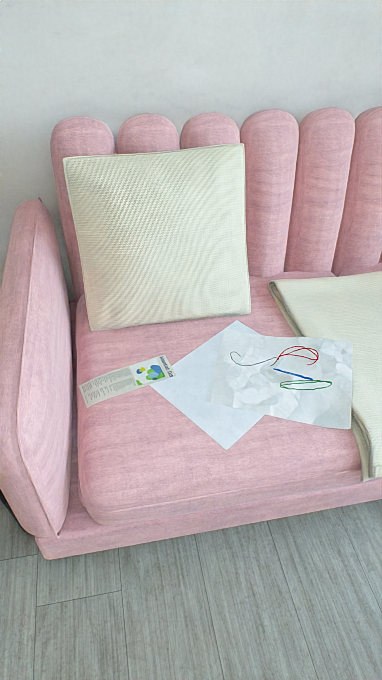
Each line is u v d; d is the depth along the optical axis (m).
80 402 0.907
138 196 0.884
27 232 0.977
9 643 0.951
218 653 0.949
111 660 0.934
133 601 1.016
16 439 0.624
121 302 0.960
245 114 1.156
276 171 1.043
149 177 0.887
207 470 0.790
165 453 0.801
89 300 0.999
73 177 0.908
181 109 1.118
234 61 1.066
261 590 1.040
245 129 1.036
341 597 1.033
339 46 1.086
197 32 1.010
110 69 1.028
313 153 1.067
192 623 0.988
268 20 1.020
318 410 0.869
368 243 1.196
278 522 1.158
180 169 0.903
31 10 0.926
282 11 1.013
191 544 1.112
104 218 0.901
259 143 1.028
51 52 0.984
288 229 1.191
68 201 1.009
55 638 0.960
